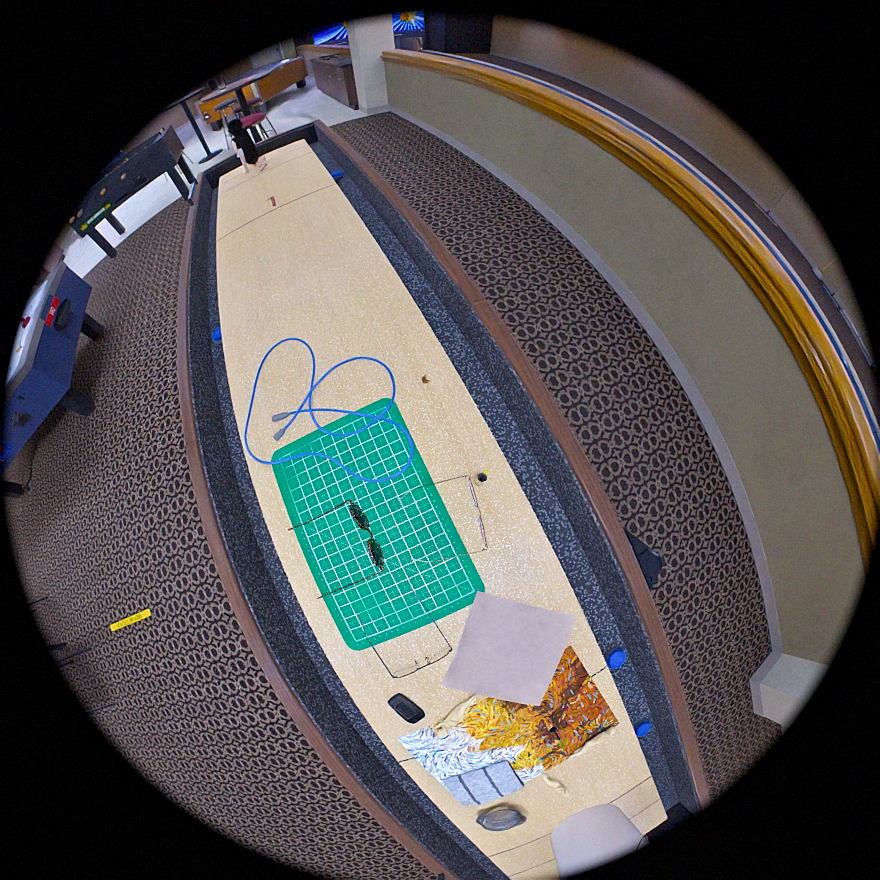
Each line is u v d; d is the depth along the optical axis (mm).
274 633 549
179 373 639
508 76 1114
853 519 575
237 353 704
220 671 1120
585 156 1162
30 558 1127
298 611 646
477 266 1664
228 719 1044
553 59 3452
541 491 719
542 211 1797
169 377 1502
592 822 361
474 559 597
